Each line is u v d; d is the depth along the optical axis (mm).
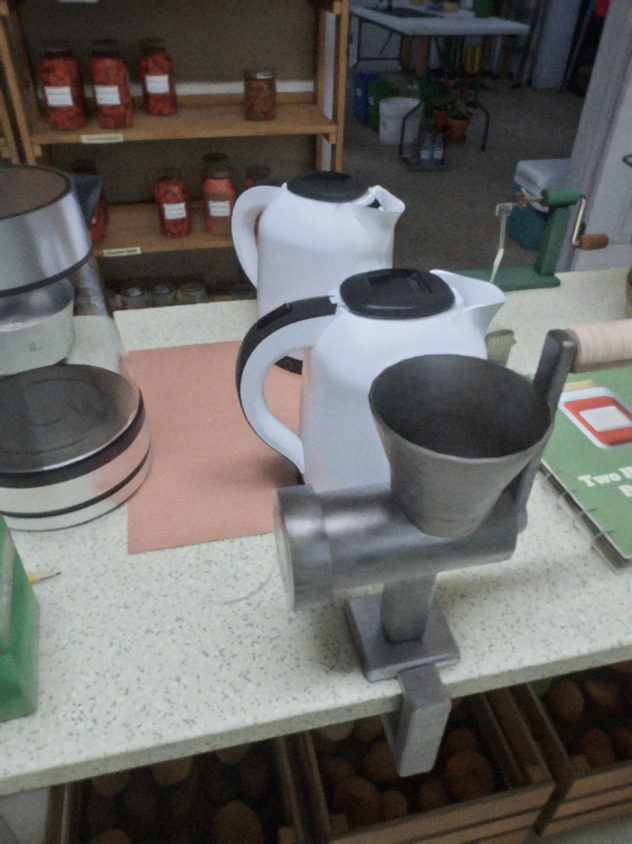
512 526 374
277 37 1808
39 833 1021
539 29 5821
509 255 2903
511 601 495
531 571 519
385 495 373
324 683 438
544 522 562
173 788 996
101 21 1694
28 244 420
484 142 4267
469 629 475
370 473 494
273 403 693
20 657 399
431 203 3443
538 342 811
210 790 997
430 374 378
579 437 622
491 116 5120
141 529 545
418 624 440
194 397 700
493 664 452
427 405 383
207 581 505
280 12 1773
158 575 509
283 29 1799
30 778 396
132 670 443
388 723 488
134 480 573
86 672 442
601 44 2148
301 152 2015
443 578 512
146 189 1978
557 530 555
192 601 490
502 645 464
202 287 1948
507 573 517
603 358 325
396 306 451
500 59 6290
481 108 4127
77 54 1727
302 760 1010
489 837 970
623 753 1071
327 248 641
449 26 3656
